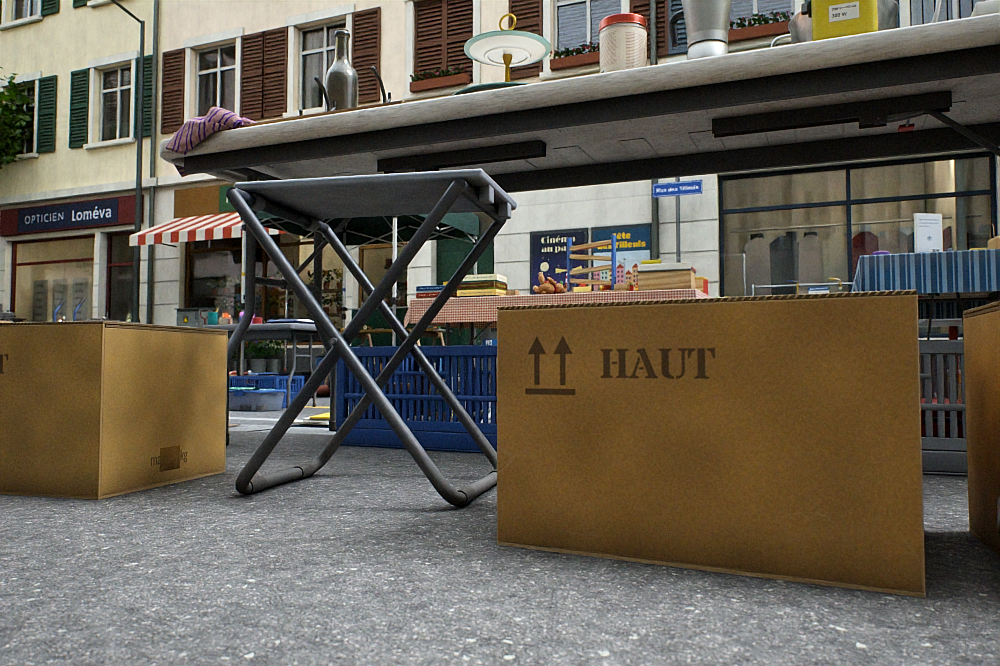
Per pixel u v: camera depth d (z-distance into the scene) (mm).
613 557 767
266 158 1817
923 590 641
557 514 797
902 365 655
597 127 1713
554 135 1773
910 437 650
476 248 1310
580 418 790
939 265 2906
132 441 1172
